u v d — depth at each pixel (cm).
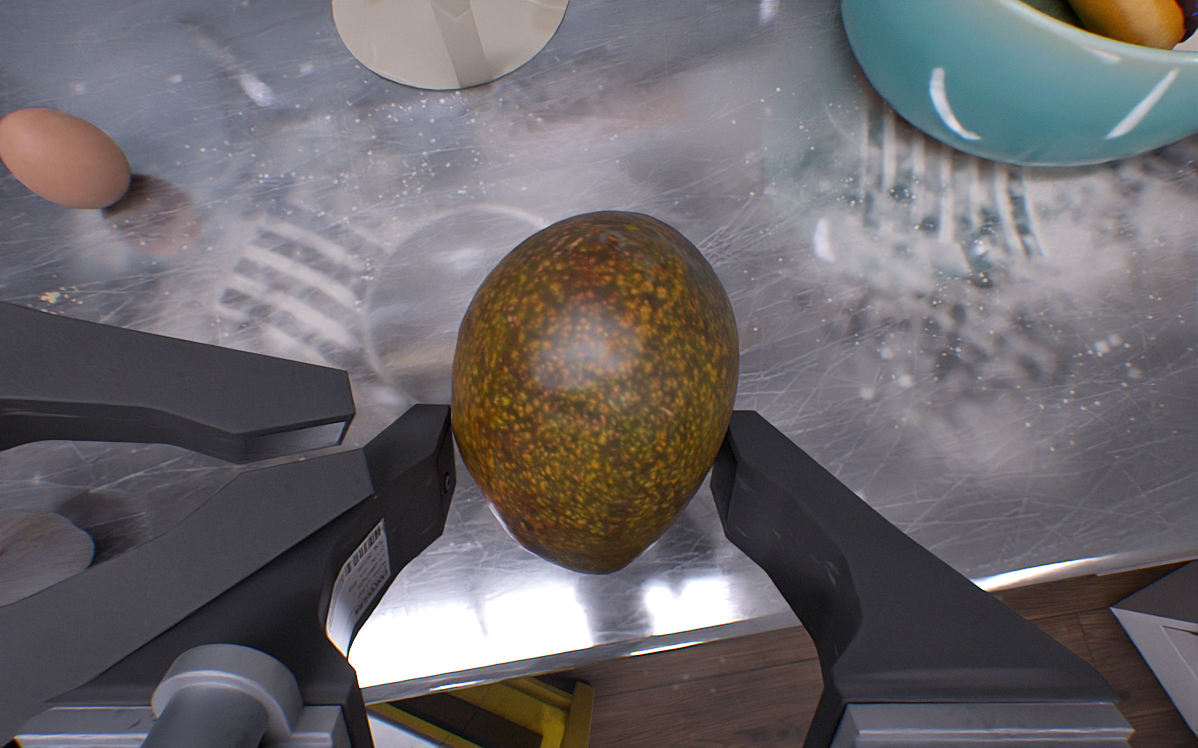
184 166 32.8
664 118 32.5
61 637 8.2
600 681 107.2
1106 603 107.6
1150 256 29.6
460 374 13.2
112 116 33.7
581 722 86.1
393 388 29.2
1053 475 27.1
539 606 26.4
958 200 30.7
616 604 26.3
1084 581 108.6
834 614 11.2
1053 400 27.9
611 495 12.4
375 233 31.3
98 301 30.9
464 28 29.3
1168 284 29.2
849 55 33.1
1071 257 29.6
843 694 8.5
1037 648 9.3
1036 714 8.4
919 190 30.8
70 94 34.2
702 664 107.3
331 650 8.8
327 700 8.1
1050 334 28.7
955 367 28.5
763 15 34.0
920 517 26.8
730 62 33.3
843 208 30.8
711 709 105.4
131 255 31.5
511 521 14.0
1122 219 30.1
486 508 27.6
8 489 28.6
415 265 30.8
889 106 32.2
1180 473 26.9
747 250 30.4
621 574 26.6
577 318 11.5
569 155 32.1
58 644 8.1
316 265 31.0
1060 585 108.6
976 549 26.4
